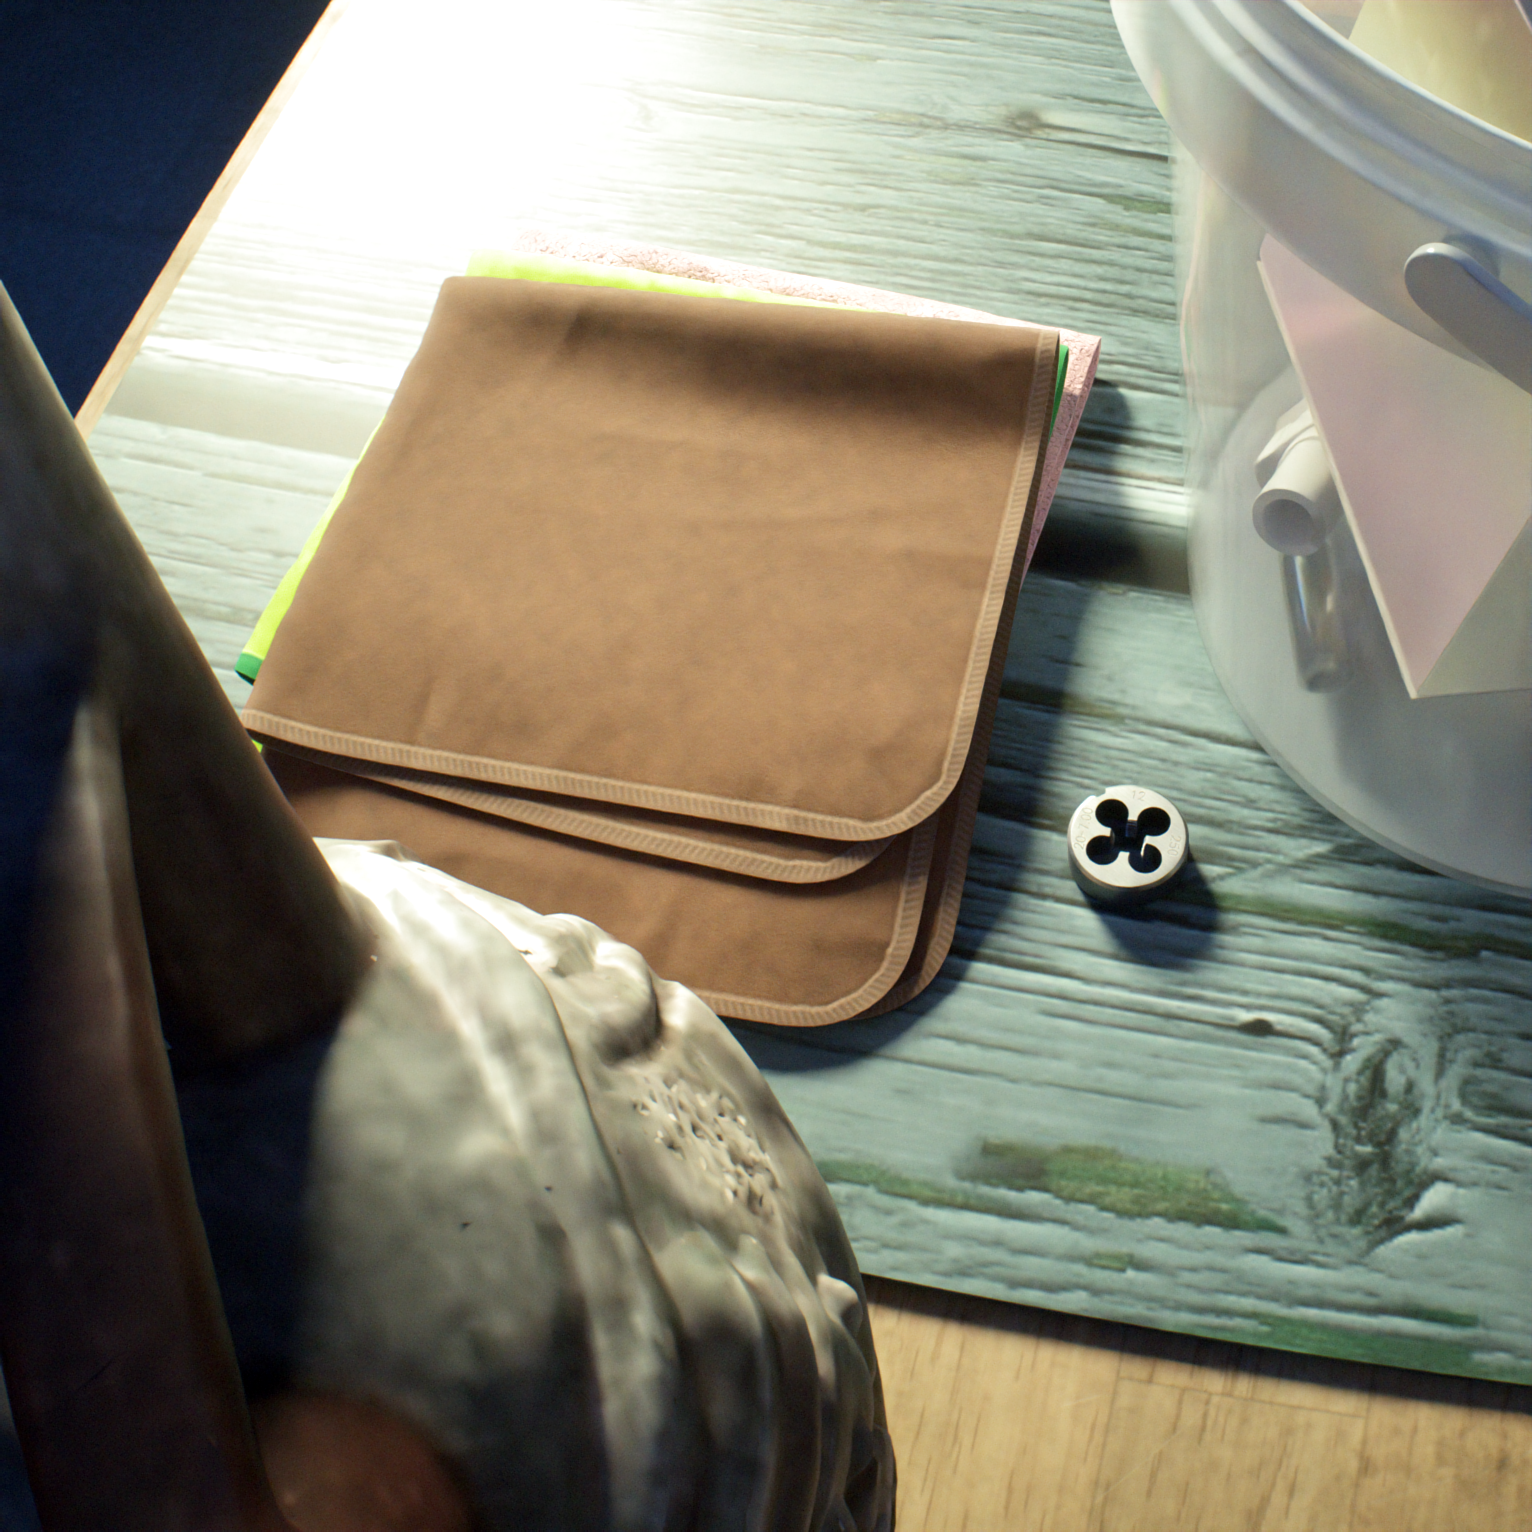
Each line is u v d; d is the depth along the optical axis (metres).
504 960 0.241
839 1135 0.360
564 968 0.259
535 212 0.501
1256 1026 0.375
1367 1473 0.326
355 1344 0.199
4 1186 0.164
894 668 0.404
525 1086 0.230
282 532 0.440
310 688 0.400
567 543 0.421
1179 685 0.420
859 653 0.406
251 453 0.454
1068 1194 0.354
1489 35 0.333
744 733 0.394
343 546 0.419
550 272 0.468
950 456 0.436
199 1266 0.164
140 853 0.210
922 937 0.381
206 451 0.454
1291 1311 0.341
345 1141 0.212
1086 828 0.391
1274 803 0.404
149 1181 0.166
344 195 0.505
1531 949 0.384
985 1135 0.361
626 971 0.271
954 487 0.431
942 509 0.428
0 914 0.181
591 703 0.398
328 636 0.406
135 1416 0.154
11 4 1.952
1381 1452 0.328
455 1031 0.233
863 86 0.530
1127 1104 0.365
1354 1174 0.357
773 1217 0.253
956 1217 0.351
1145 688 0.420
